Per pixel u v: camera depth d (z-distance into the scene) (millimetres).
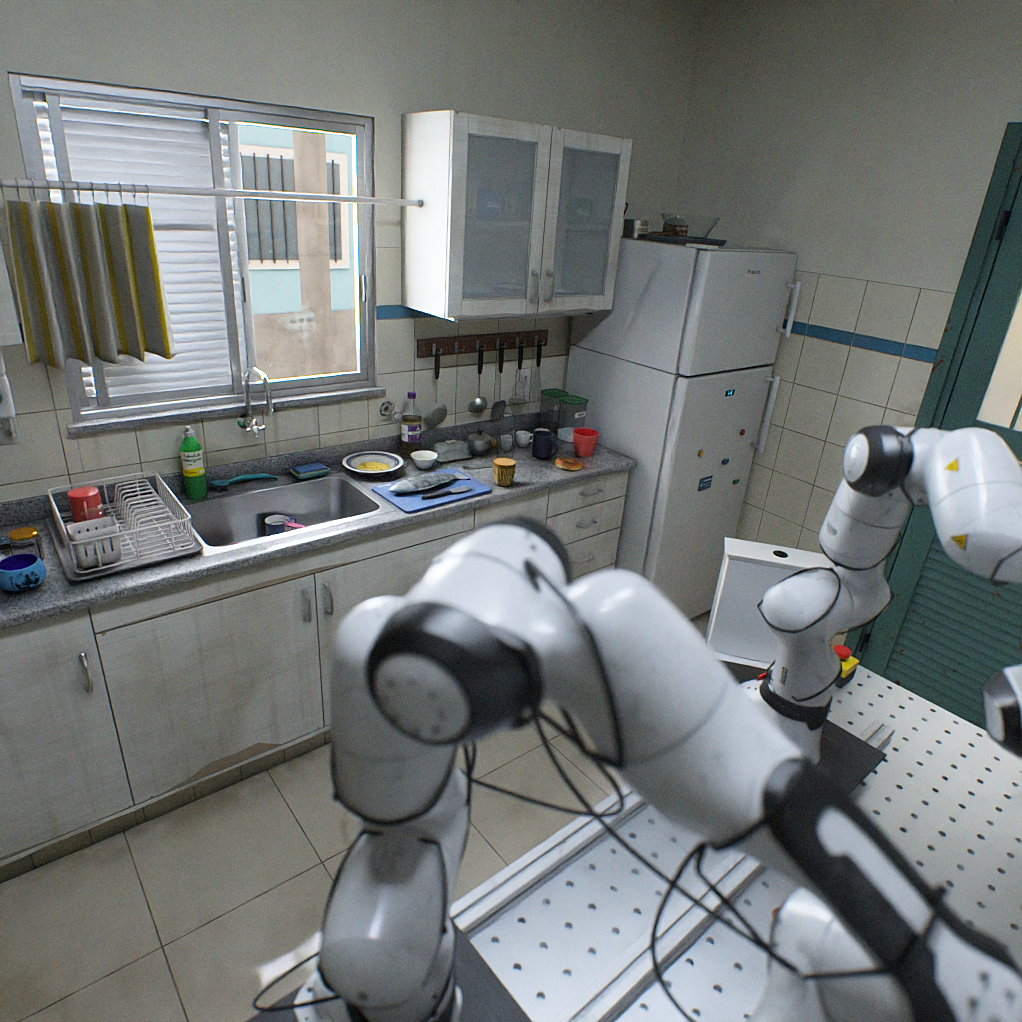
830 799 434
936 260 2403
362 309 2457
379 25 2115
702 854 504
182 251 2056
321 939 616
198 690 1994
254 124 2024
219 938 1804
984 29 2147
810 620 1140
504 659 437
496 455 2783
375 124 2221
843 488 1106
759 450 3031
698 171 3064
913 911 427
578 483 2715
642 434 2830
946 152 2306
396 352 2578
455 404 2841
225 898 1908
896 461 926
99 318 1806
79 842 1996
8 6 1581
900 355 2563
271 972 1735
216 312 2192
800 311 2832
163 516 2038
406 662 433
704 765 448
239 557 1899
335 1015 784
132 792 1980
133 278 1894
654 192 3101
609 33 2643
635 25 2704
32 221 1614
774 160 2782
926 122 2333
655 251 2584
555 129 2294
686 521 2961
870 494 978
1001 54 2128
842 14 2462
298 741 2304
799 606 1139
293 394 2406
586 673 454
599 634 449
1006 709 677
